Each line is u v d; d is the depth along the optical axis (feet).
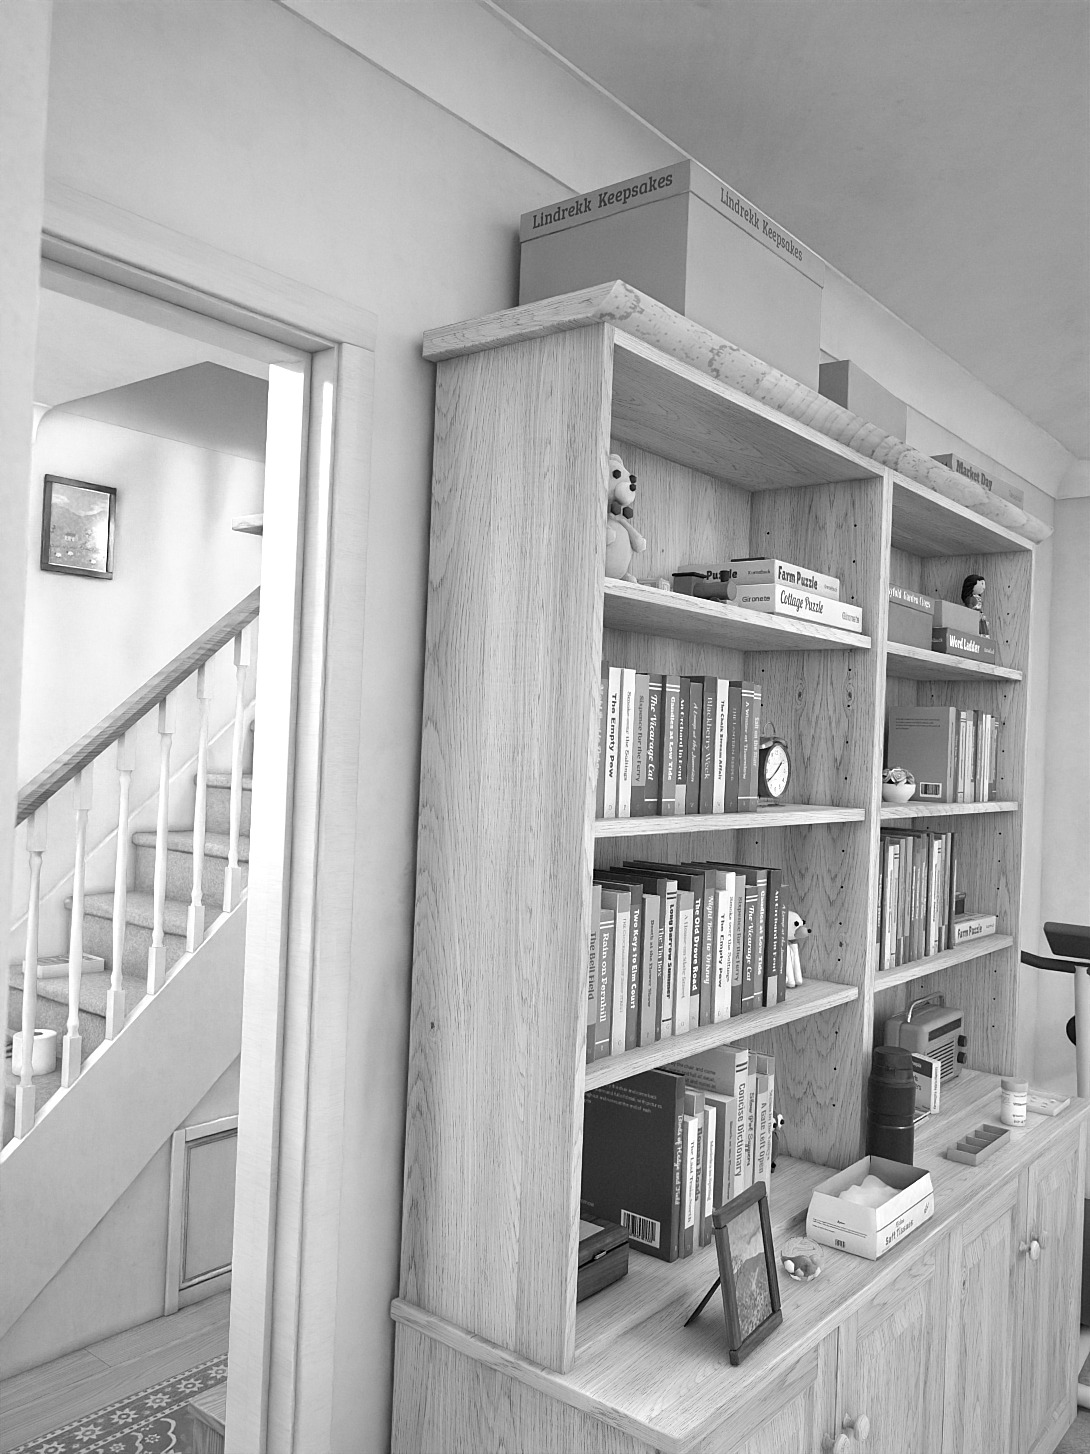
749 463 6.515
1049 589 12.596
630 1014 5.105
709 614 5.332
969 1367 6.708
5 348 0.949
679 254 4.986
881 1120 6.496
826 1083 6.803
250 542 14.047
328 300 4.740
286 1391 4.810
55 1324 9.263
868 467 6.534
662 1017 5.328
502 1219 4.774
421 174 5.190
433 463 5.162
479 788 4.929
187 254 4.229
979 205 6.706
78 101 3.942
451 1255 4.943
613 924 5.001
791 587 6.162
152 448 12.997
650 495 6.387
